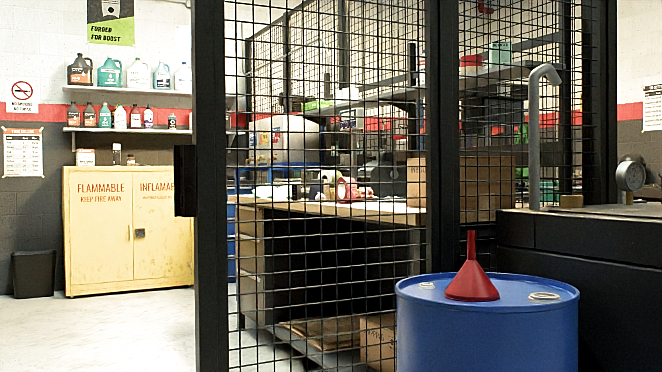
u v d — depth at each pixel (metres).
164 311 4.513
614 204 2.101
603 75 2.248
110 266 5.118
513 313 1.328
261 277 3.531
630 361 1.465
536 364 1.339
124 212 5.164
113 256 5.128
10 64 5.181
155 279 5.288
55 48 5.339
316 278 3.630
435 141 1.902
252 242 3.666
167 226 5.331
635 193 4.751
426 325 1.410
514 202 2.259
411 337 1.456
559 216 1.658
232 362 3.277
